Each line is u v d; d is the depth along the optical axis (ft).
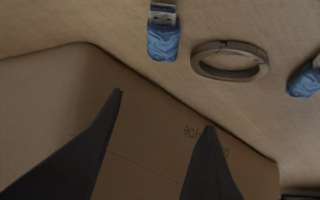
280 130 1.239
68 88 0.879
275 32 0.799
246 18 0.771
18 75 0.981
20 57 1.004
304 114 1.116
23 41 0.959
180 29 0.793
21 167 0.881
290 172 1.608
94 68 0.906
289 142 1.319
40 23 0.880
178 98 1.129
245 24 0.788
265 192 1.440
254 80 0.937
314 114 1.107
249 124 1.229
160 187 1.040
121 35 0.881
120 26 0.850
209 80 1.012
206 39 0.852
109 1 0.780
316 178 1.635
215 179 0.511
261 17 0.763
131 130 0.982
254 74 0.917
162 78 1.035
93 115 0.894
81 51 0.904
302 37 0.802
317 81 0.877
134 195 0.970
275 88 1.004
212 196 0.501
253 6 0.737
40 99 0.919
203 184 0.535
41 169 0.418
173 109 1.099
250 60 0.903
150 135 1.030
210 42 0.854
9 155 0.914
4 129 0.950
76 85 0.879
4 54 1.031
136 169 0.981
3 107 0.978
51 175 0.417
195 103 1.144
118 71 0.964
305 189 1.805
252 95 1.054
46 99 0.905
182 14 0.786
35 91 0.937
